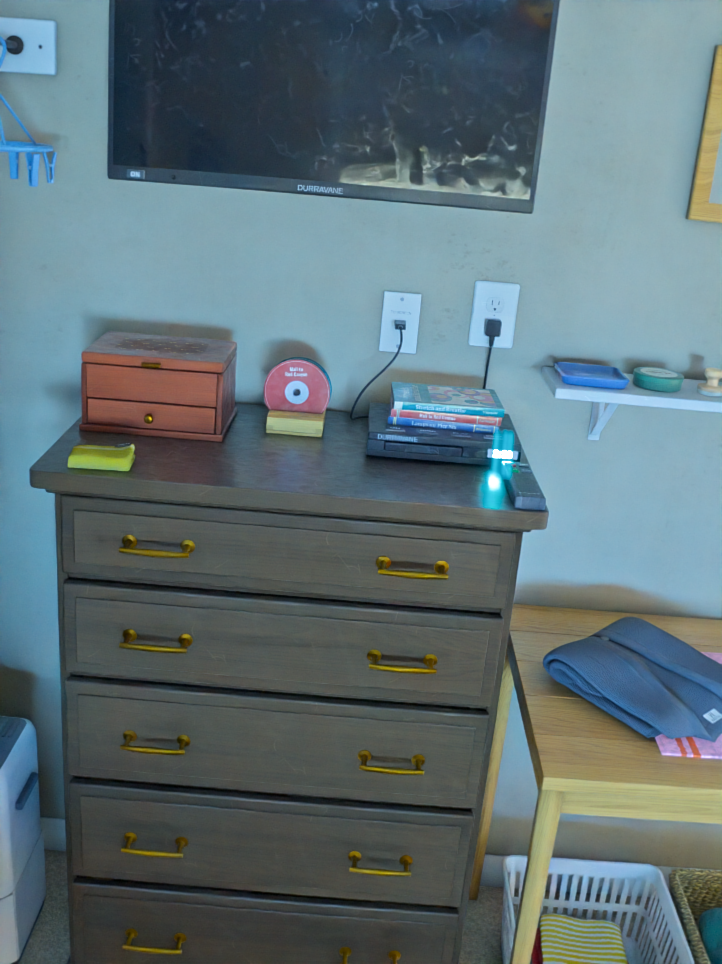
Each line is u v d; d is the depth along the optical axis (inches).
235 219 74.04
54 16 69.52
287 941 74.06
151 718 67.73
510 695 84.12
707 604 83.81
